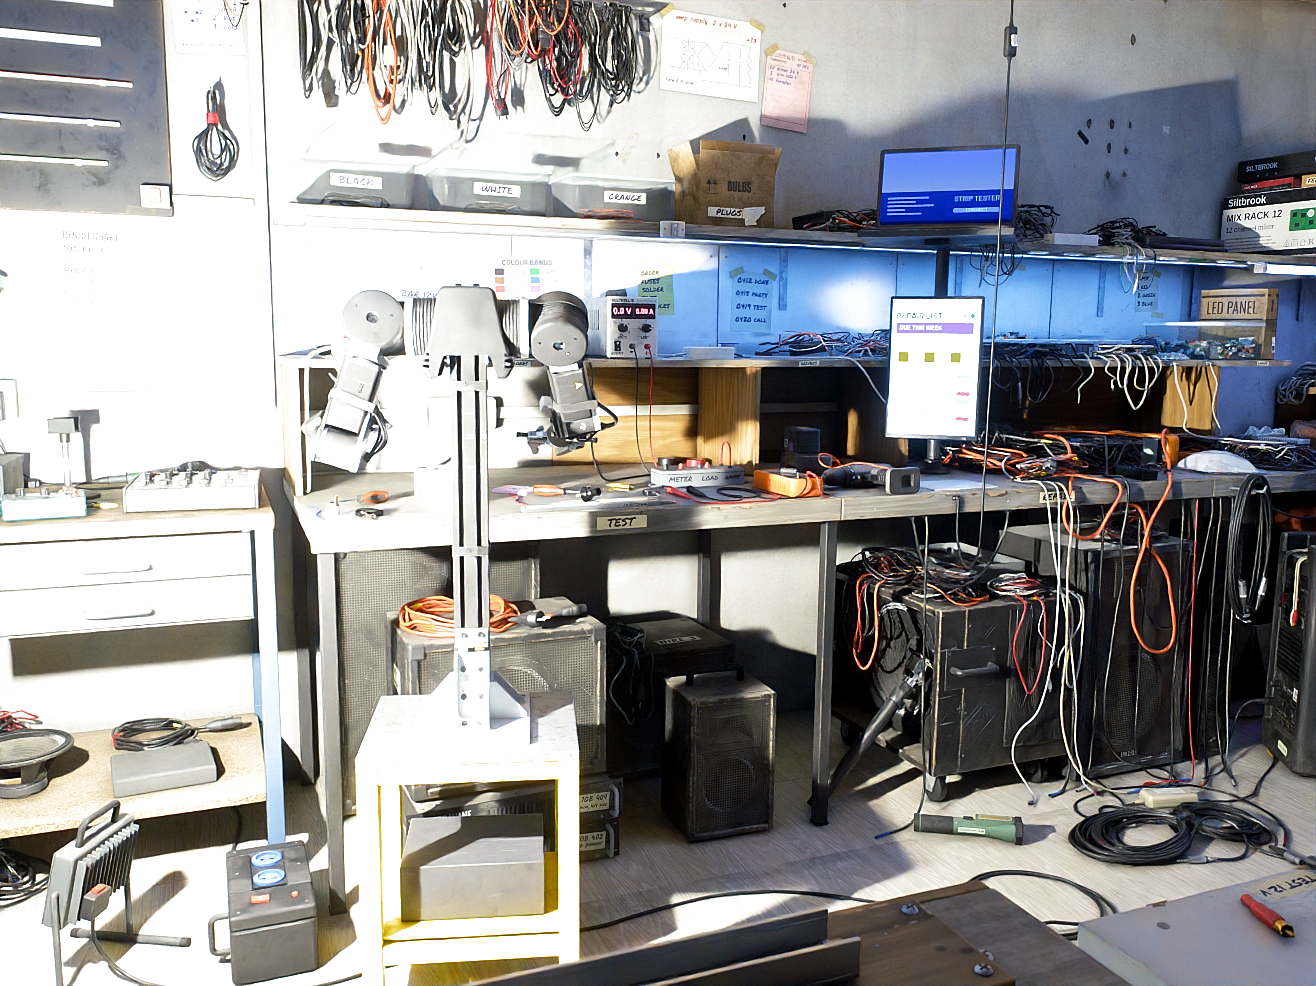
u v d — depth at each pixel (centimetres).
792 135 317.2
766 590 334.9
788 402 328.8
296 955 200.3
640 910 225.2
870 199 329.9
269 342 269.3
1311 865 81.1
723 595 329.5
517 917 193.4
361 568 258.4
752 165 288.6
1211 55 372.5
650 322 270.4
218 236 263.3
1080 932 73.6
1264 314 354.1
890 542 349.9
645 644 294.6
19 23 241.0
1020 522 362.9
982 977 47.9
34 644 260.3
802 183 320.5
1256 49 379.8
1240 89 379.5
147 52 251.1
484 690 195.0
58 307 252.5
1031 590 277.8
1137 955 69.9
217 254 263.7
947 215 288.2
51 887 190.0
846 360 290.6
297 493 243.1
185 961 205.2
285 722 285.2
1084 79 353.8
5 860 238.9
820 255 325.1
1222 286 389.0
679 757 257.3
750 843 255.3
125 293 257.3
